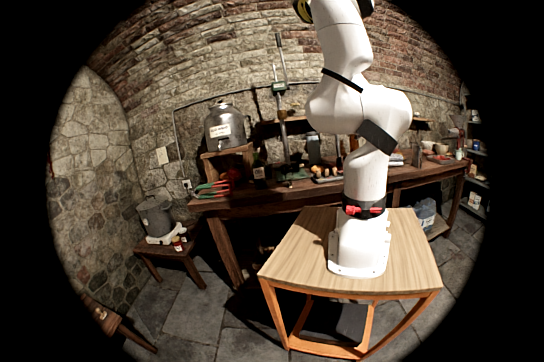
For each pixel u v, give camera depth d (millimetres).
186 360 504
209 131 942
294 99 1222
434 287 164
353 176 329
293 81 1174
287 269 364
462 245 738
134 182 1380
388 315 628
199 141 1336
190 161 1396
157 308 902
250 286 1042
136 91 1064
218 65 1081
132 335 425
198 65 1047
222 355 586
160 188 1476
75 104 531
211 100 1228
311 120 334
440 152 891
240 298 1085
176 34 727
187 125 1290
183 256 1018
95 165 845
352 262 301
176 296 1074
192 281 1273
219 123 912
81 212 655
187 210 1547
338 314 617
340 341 462
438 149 900
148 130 1291
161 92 1150
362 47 195
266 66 1116
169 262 1536
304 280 321
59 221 431
